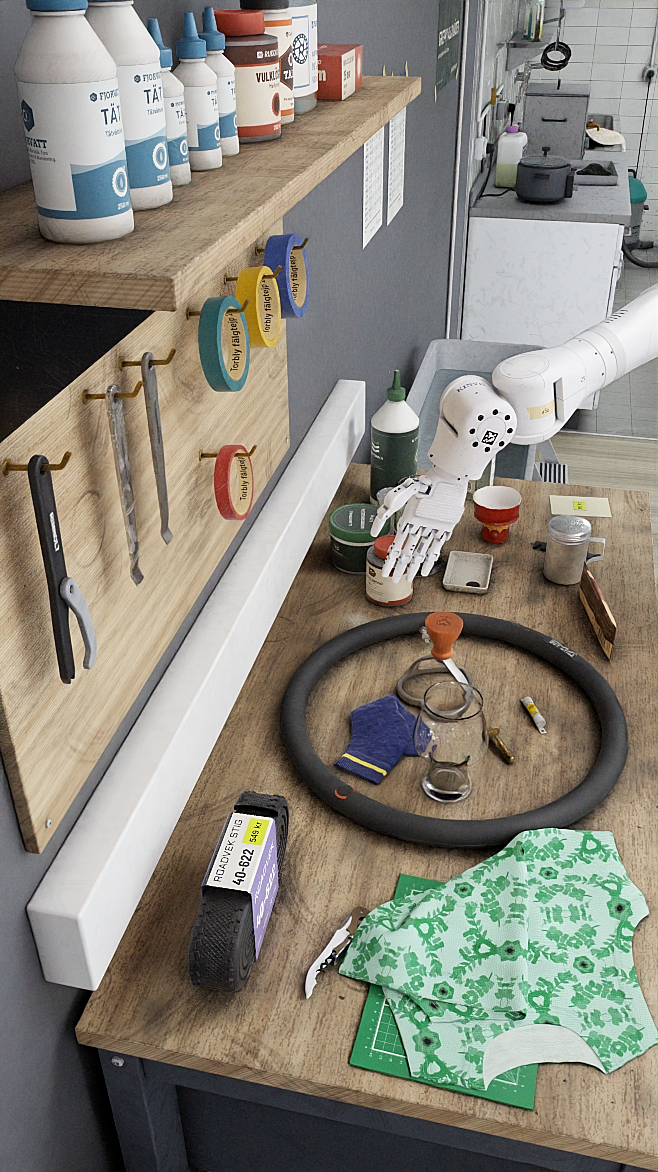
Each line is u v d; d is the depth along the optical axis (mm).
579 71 6346
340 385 1934
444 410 1336
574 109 4421
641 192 6299
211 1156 1267
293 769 1308
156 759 1066
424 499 1355
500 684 1453
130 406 967
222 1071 982
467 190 3869
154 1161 1141
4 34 714
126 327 669
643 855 1185
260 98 872
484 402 1265
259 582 1359
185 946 1082
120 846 972
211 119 773
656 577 3343
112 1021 1008
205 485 1211
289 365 1590
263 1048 983
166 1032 998
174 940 1088
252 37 853
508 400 1301
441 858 1182
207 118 770
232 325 1123
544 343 4148
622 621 1584
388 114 1097
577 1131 914
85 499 895
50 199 595
